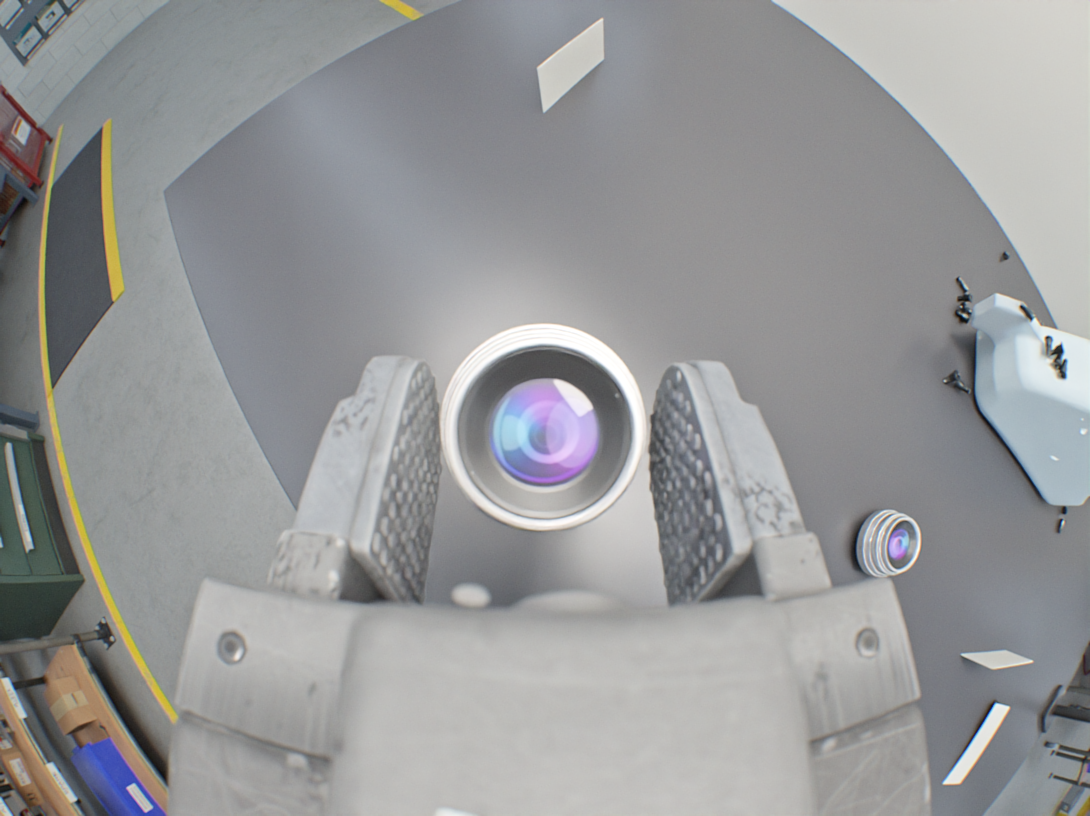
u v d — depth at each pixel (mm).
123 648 868
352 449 73
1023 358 237
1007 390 259
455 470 96
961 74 273
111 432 1007
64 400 1025
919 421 310
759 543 62
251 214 342
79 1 849
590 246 333
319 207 342
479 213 339
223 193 349
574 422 101
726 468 74
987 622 269
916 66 326
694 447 82
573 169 348
